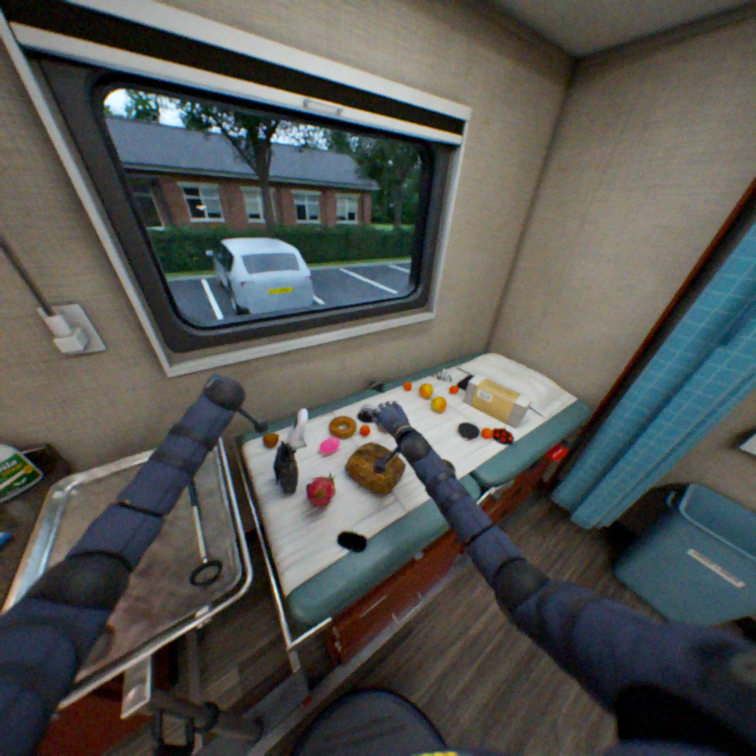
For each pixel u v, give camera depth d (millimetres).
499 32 825
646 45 889
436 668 1027
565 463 1580
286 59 572
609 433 1151
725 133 814
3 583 496
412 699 960
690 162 882
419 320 1205
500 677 1015
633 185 1003
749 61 752
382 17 657
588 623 258
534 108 1035
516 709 952
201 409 452
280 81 592
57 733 623
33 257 543
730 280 785
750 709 123
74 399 693
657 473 1081
